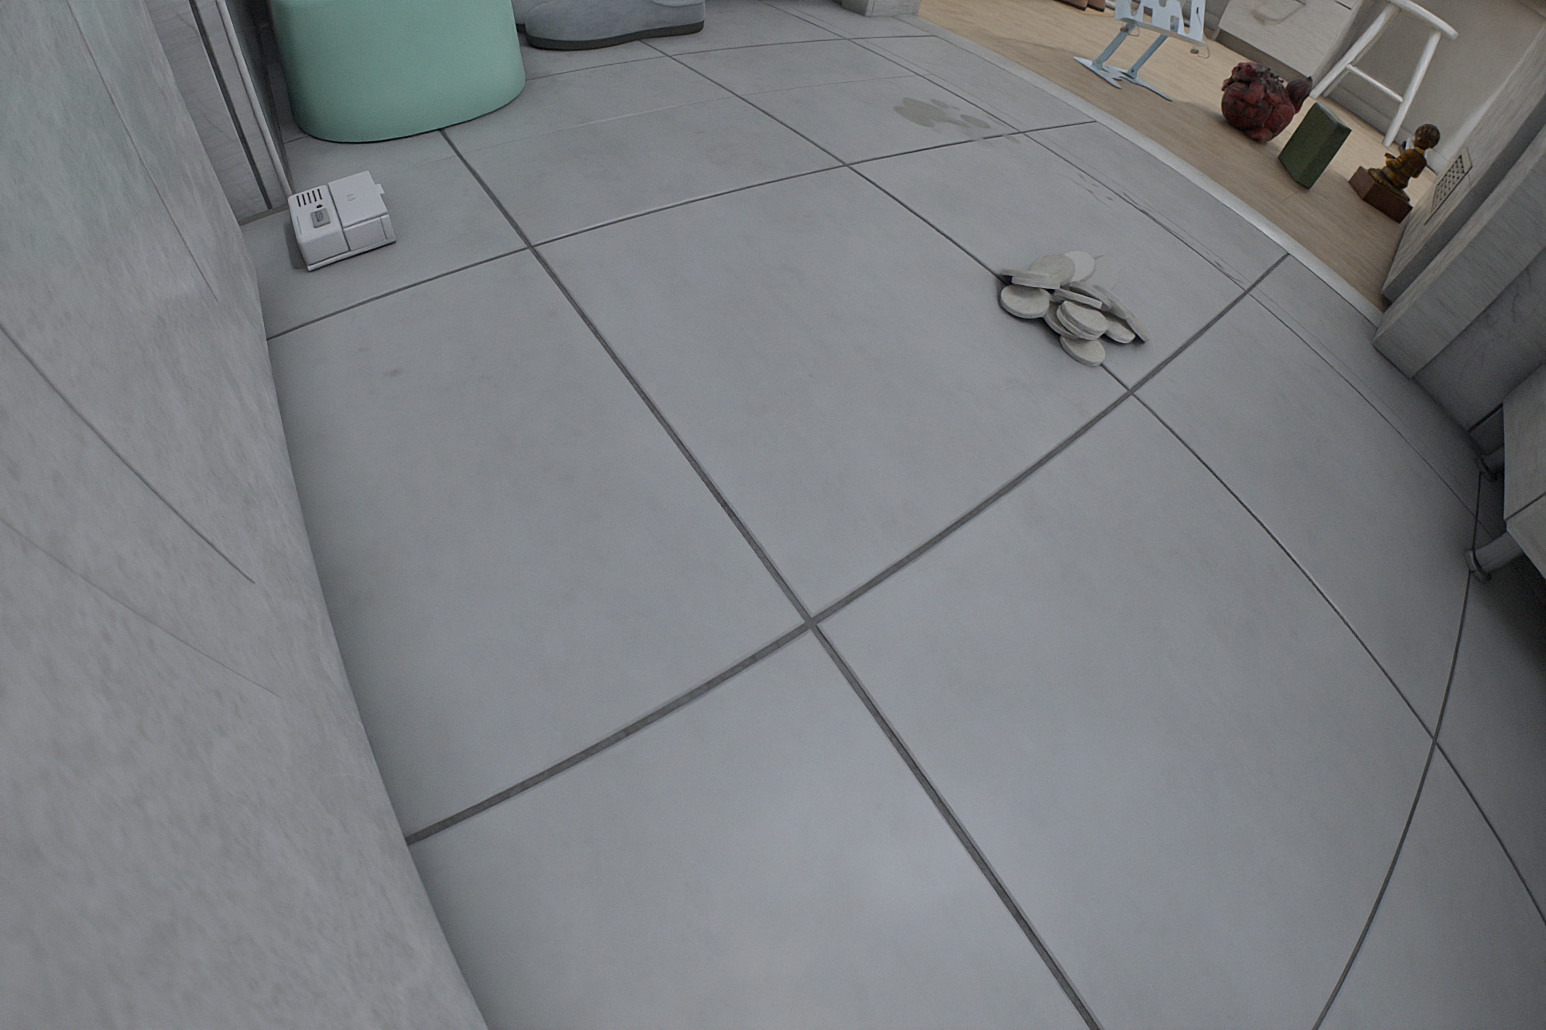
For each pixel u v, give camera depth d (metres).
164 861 0.072
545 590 0.282
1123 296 0.445
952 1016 0.172
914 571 0.291
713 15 0.844
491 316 0.395
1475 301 0.328
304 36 0.477
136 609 0.101
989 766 0.232
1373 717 0.223
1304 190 0.700
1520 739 0.190
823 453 0.334
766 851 0.215
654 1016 0.178
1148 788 0.219
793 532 0.304
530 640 0.267
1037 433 0.347
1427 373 0.401
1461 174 0.466
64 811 0.057
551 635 0.269
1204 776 0.219
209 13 0.339
